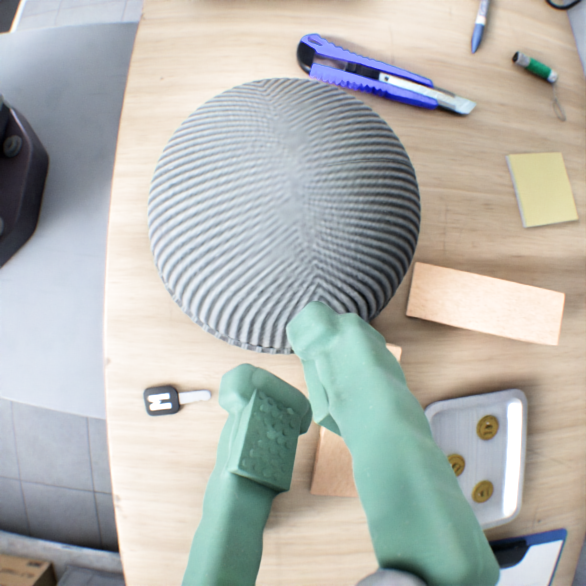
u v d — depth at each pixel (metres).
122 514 0.330
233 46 0.349
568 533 0.366
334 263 0.210
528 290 0.332
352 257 0.213
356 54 0.358
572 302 0.370
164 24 0.344
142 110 0.341
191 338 0.340
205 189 0.204
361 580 0.063
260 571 0.339
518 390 0.344
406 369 0.354
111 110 0.436
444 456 0.086
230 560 0.106
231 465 0.123
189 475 0.337
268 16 0.353
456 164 0.363
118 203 0.338
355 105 0.223
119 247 0.337
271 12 0.353
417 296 0.349
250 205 0.199
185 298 0.244
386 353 0.117
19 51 0.426
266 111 0.205
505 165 0.367
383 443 0.084
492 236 0.364
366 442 0.089
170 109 0.343
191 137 0.214
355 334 0.117
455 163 0.363
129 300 0.337
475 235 0.362
